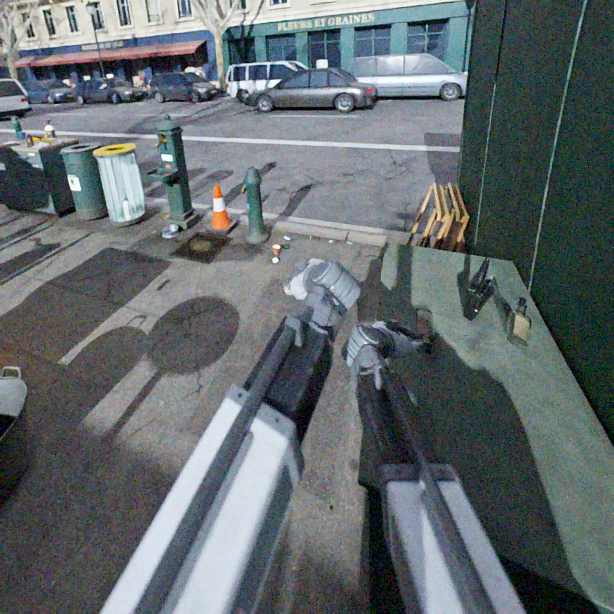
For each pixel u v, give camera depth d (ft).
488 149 5.257
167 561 0.836
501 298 3.291
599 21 2.439
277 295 7.801
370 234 10.191
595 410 2.342
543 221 3.136
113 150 11.882
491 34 5.472
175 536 0.867
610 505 1.889
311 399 1.287
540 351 2.729
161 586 0.812
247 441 1.074
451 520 1.056
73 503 4.437
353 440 4.817
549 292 2.977
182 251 9.895
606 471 2.021
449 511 1.080
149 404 5.505
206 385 5.737
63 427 5.305
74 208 13.295
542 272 3.123
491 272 3.671
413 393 2.436
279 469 1.034
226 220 10.932
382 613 2.290
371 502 2.074
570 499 1.907
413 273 3.727
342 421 5.057
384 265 3.900
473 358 2.683
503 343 2.805
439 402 2.371
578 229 2.543
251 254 9.538
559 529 1.803
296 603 3.564
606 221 2.224
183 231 11.115
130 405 5.517
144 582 0.880
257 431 1.101
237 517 0.941
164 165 10.905
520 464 2.043
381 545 2.128
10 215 13.348
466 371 2.581
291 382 1.239
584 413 2.302
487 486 1.951
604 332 2.233
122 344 6.711
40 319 7.580
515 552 1.730
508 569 1.792
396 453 1.355
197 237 10.720
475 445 2.129
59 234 11.473
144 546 0.931
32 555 4.064
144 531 4.123
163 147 10.697
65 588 3.805
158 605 0.802
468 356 2.701
